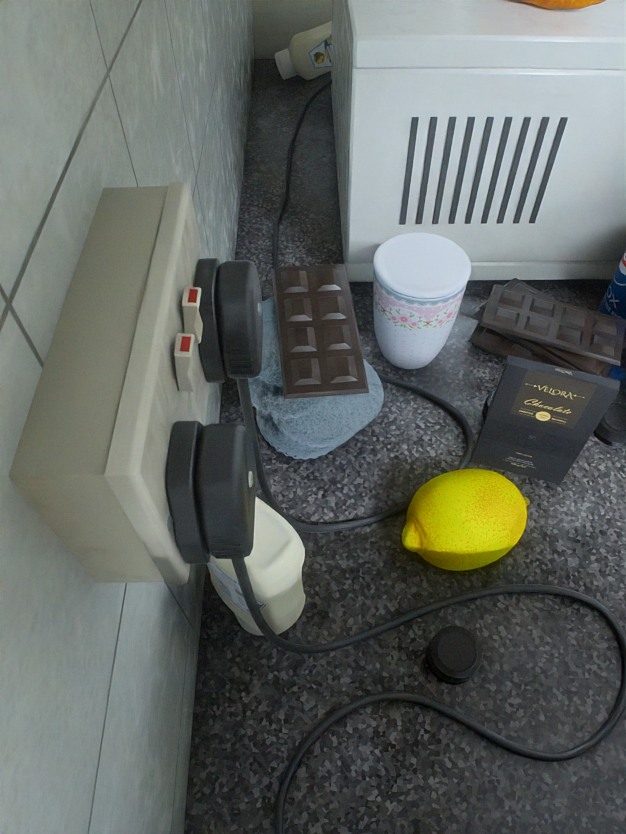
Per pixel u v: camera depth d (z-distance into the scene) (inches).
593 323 22.48
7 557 6.73
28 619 7.18
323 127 34.73
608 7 19.53
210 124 21.45
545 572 18.79
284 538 13.46
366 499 20.41
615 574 18.71
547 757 15.52
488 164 21.51
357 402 20.24
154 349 7.91
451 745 15.95
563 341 21.91
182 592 15.65
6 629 6.65
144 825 11.53
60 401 7.44
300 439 19.99
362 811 15.07
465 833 14.74
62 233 8.44
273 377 19.03
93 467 6.87
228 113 26.37
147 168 12.97
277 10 38.73
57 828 7.67
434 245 21.35
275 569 13.07
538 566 18.92
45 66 7.83
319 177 31.67
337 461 21.31
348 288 19.70
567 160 21.38
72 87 8.77
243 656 17.42
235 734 16.19
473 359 24.04
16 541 6.96
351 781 15.49
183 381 8.82
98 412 7.33
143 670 11.92
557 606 18.15
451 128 20.31
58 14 8.22
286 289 19.46
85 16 9.25
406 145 20.90
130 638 11.16
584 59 18.50
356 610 18.19
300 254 27.95
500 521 17.07
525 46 18.21
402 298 20.24
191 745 16.03
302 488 20.69
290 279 19.60
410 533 17.72
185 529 8.40
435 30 18.25
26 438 7.12
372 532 19.69
